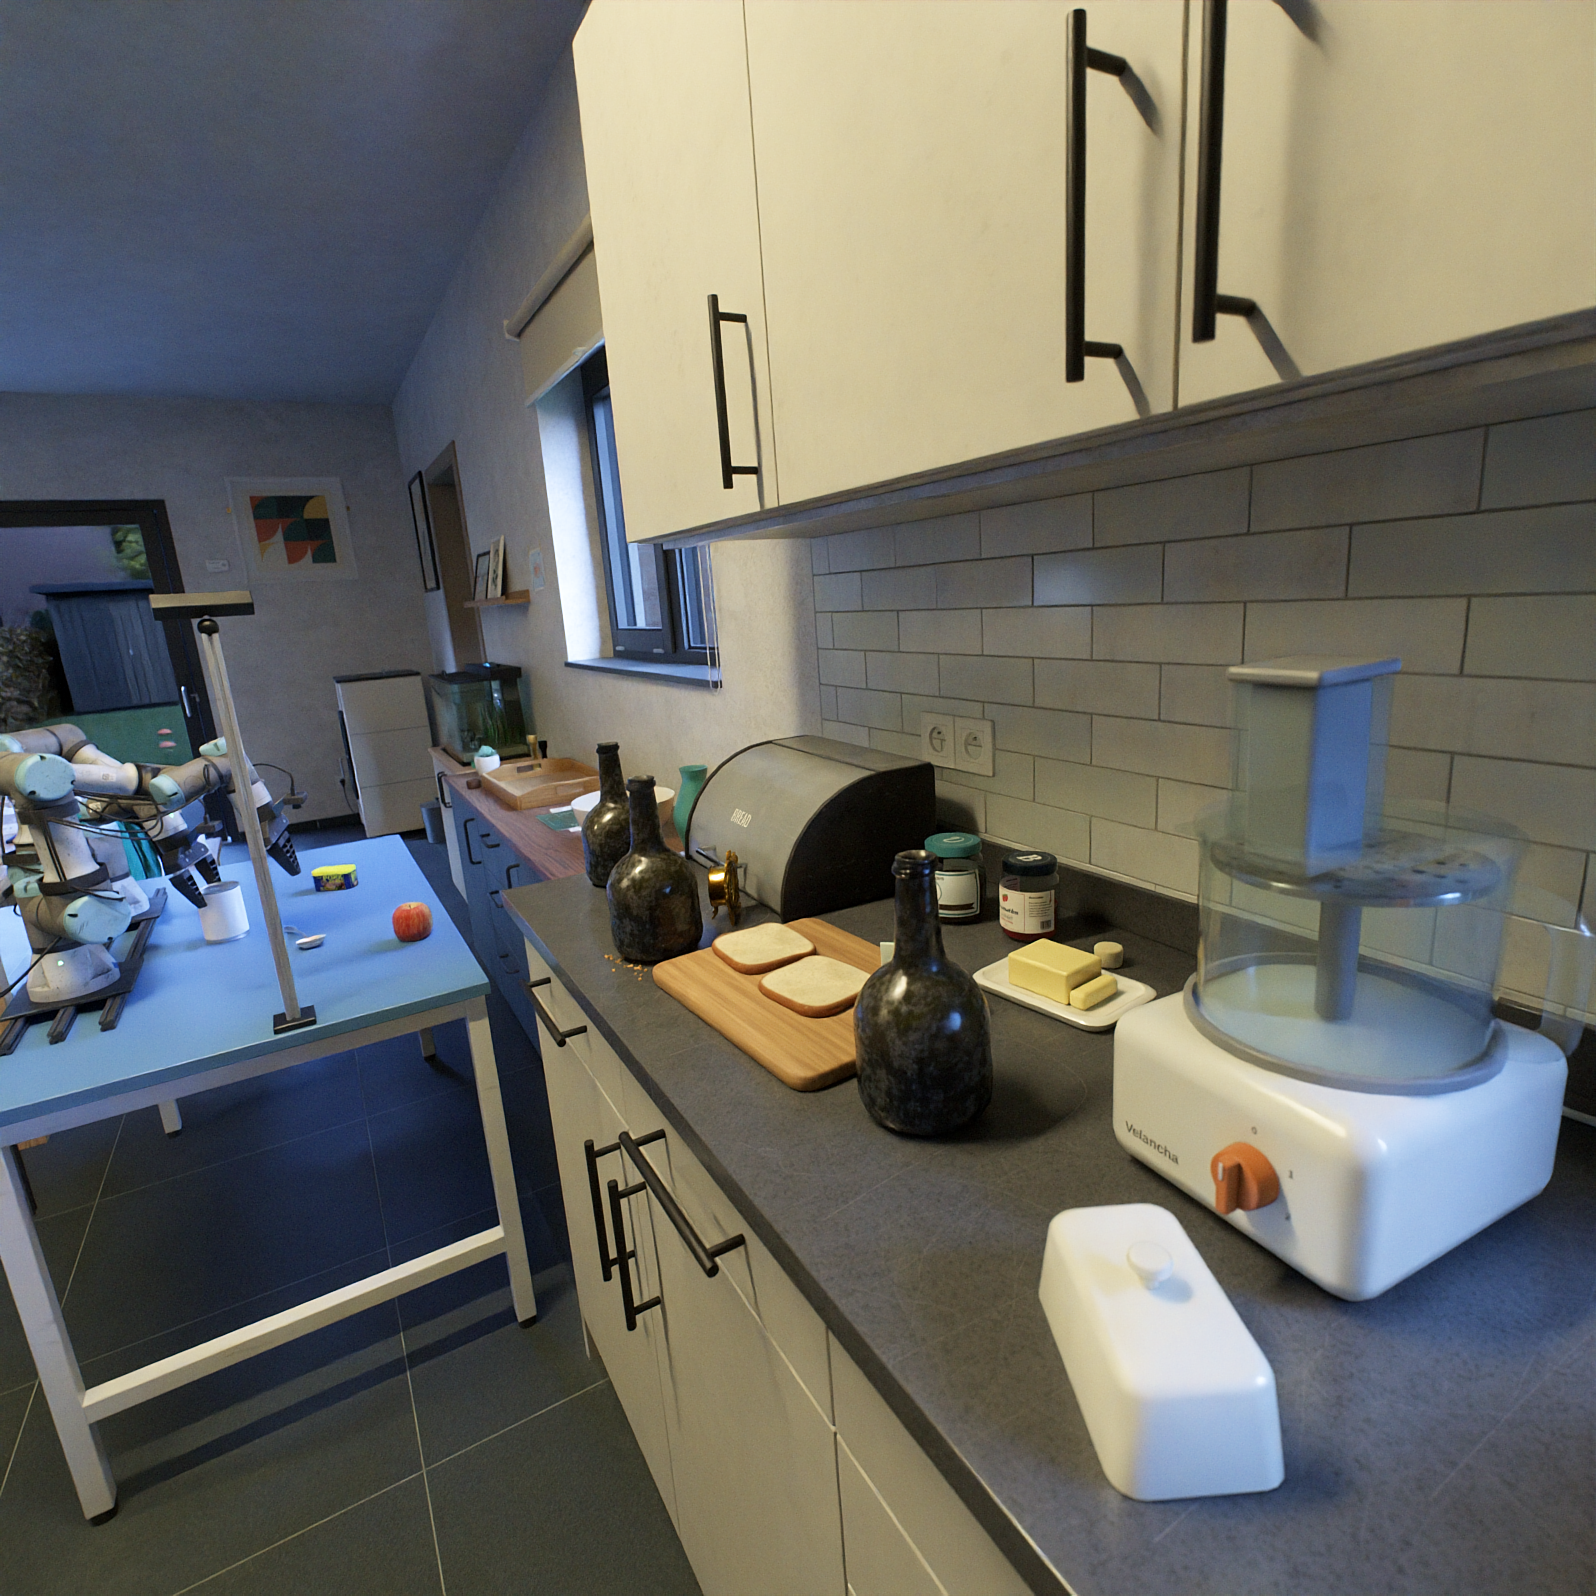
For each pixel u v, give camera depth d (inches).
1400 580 30.28
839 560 60.01
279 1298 72.19
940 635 52.12
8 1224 49.77
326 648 230.31
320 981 62.98
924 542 51.89
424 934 69.64
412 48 85.52
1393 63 16.50
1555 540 26.45
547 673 135.72
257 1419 61.29
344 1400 62.32
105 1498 54.58
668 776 97.08
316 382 201.60
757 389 38.78
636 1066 34.57
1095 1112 28.91
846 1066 31.82
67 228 117.94
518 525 135.39
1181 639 38.09
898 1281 22.47
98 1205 85.61
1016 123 24.22
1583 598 26.11
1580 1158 25.22
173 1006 60.46
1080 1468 17.47
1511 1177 21.90
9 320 149.96
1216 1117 22.50
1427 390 18.62
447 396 164.85
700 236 40.86
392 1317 69.42
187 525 211.45
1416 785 30.97
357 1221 80.80
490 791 110.70
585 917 50.21
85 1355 67.78
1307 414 20.81
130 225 118.32
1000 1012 35.98
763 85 34.36
